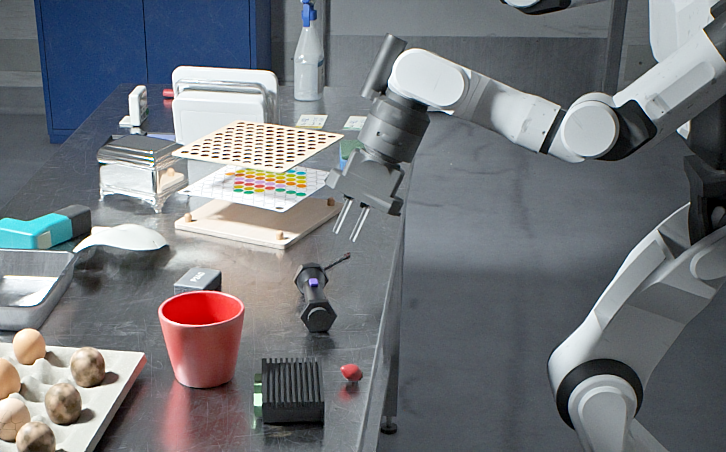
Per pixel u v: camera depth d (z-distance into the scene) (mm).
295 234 2062
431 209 4575
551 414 3268
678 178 4774
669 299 2053
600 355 2131
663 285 2031
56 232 2068
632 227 4363
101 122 2674
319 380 1572
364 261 1980
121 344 1754
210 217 2142
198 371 1616
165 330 1604
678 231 2134
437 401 3347
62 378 1639
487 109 1810
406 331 3716
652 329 2100
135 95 2608
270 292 1889
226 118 2386
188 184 2248
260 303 1856
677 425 3199
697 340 3605
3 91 5781
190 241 2076
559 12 5292
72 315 1841
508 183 4787
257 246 2048
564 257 4155
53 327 1808
